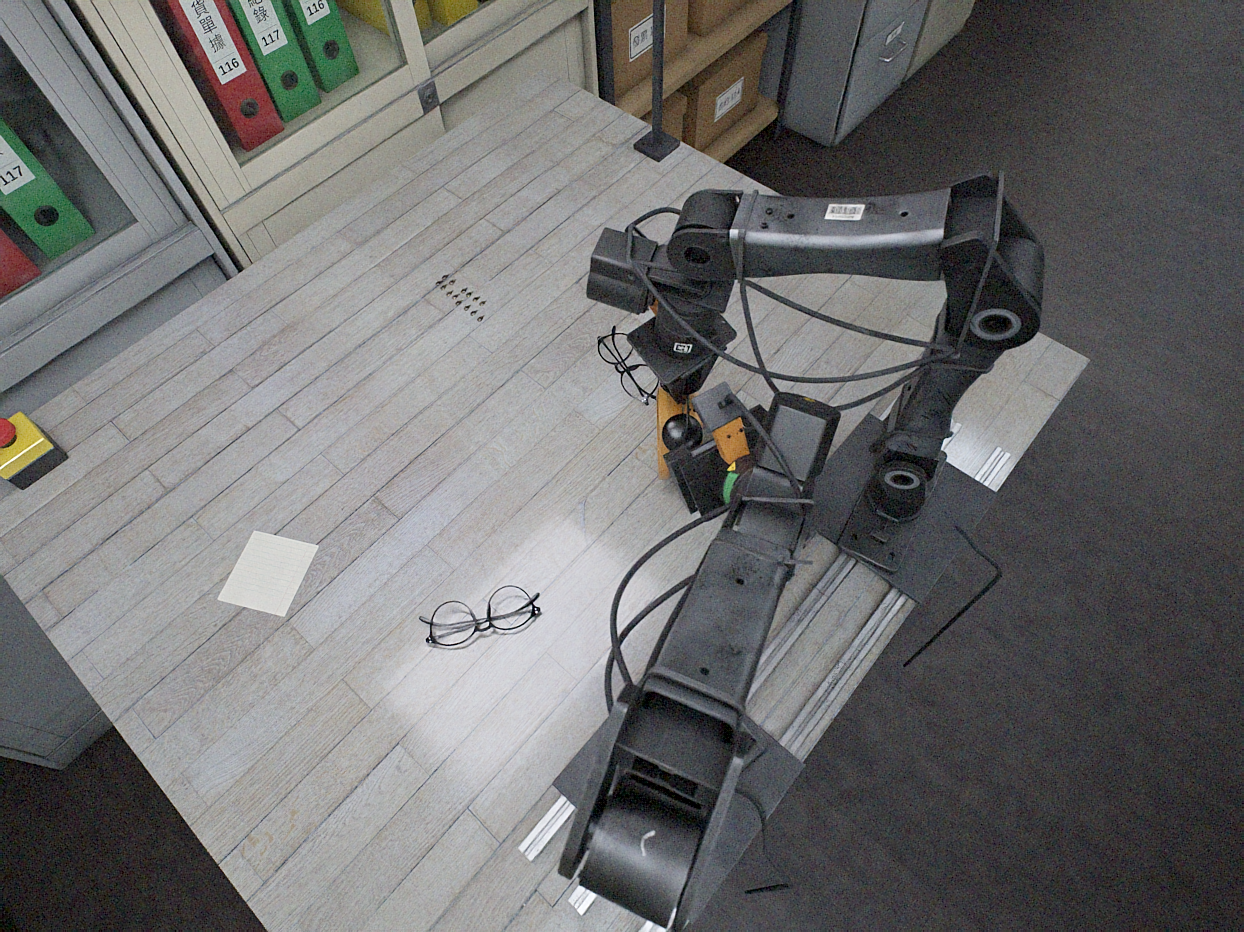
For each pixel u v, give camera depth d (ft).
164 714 2.890
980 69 9.365
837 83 8.082
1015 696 5.581
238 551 3.225
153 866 5.179
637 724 1.473
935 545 3.055
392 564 3.175
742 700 1.516
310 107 4.472
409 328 3.821
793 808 5.247
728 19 7.102
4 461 3.279
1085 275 7.623
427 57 4.568
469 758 2.778
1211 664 5.657
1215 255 7.709
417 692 2.904
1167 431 6.682
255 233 4.277
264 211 4.224
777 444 2.115
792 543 1.899
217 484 3.395
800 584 3.079
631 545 3.187
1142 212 8.045
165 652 3.012
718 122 8.065
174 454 3.481
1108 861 5.031
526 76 5.273
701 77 7.444
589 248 4.067
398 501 3.325
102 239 3.755
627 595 3.076
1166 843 5.074
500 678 2.922
